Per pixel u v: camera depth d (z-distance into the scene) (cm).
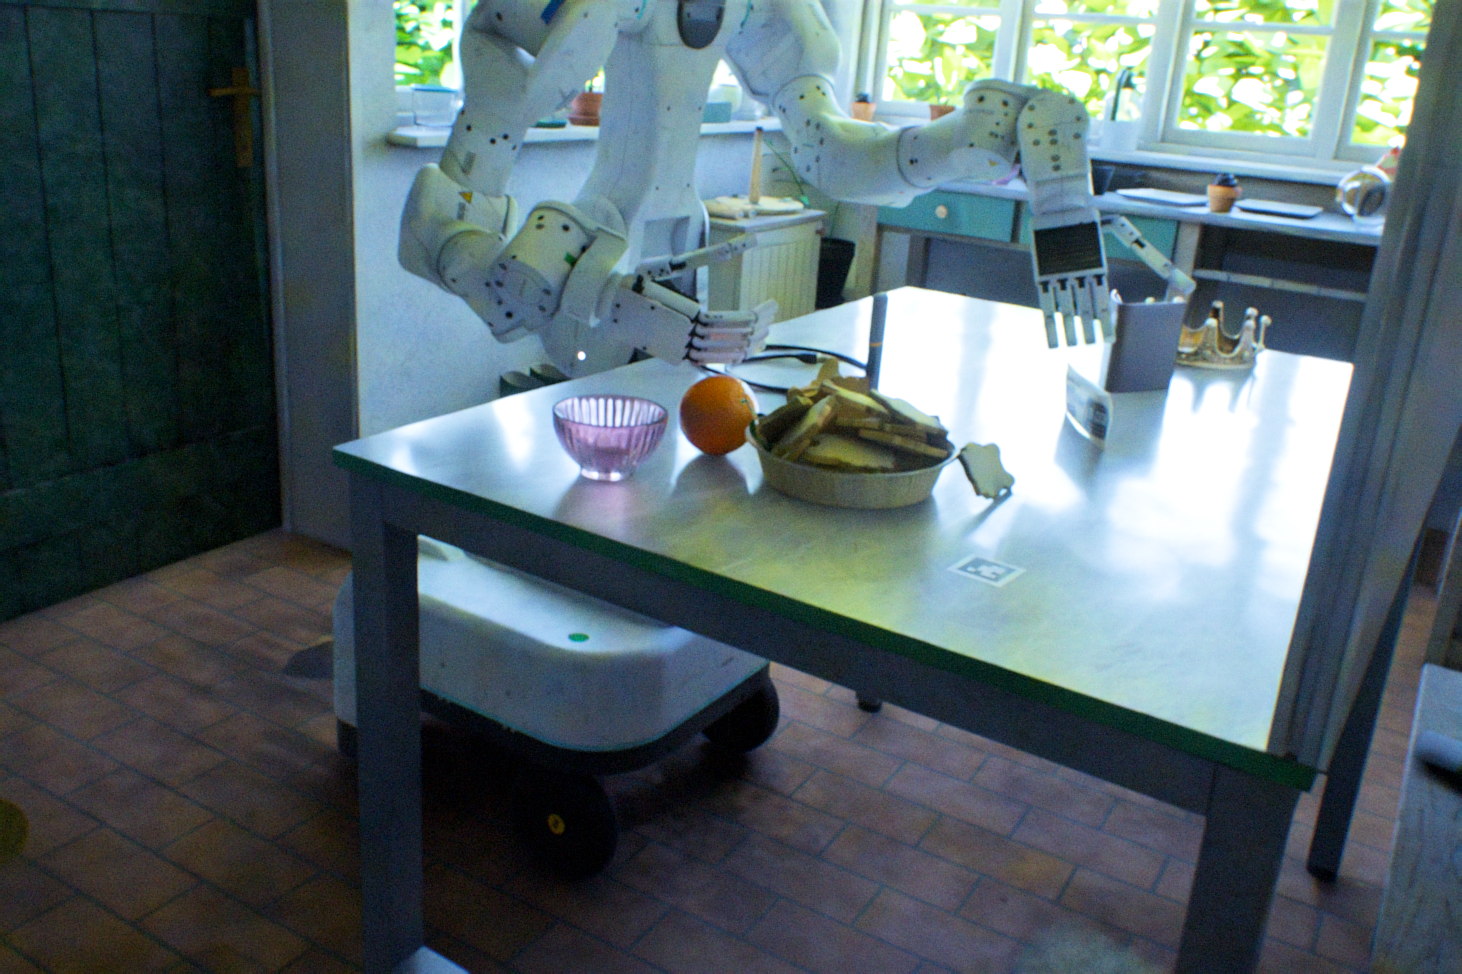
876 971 173.3
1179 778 82.3
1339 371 181.4
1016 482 124.0
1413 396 68.8
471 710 187.0
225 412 283.4
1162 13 377.7
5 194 231.4
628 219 171.4
